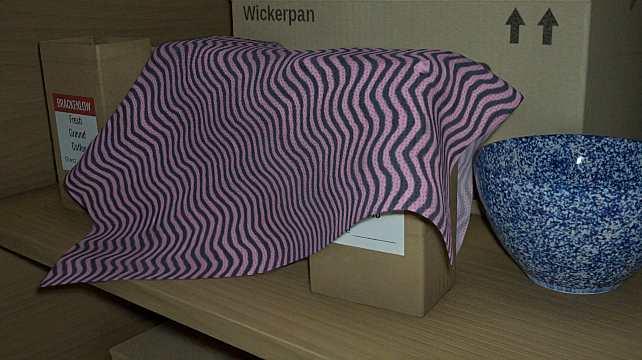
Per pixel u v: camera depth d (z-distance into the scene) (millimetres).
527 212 470
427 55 450
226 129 550
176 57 577
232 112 539
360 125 437
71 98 677
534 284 524
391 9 670
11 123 771
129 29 865
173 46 585
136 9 868
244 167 549
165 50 589
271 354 468
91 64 647
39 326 835
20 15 760
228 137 551
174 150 604
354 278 499
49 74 688
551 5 578
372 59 454
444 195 424
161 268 571
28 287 817
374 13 683
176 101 589
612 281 493
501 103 474
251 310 499
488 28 615
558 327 462
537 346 440
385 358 433
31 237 653
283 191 522
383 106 429
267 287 534
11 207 740
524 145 578
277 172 520
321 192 476
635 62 670
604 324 464
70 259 599
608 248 462
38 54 782
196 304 511
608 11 595
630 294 504
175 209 610
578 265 477
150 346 865
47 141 806
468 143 476
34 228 676
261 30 777
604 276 484
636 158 553
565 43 579
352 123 443
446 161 462
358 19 695
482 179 500
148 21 883
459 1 627
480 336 454
